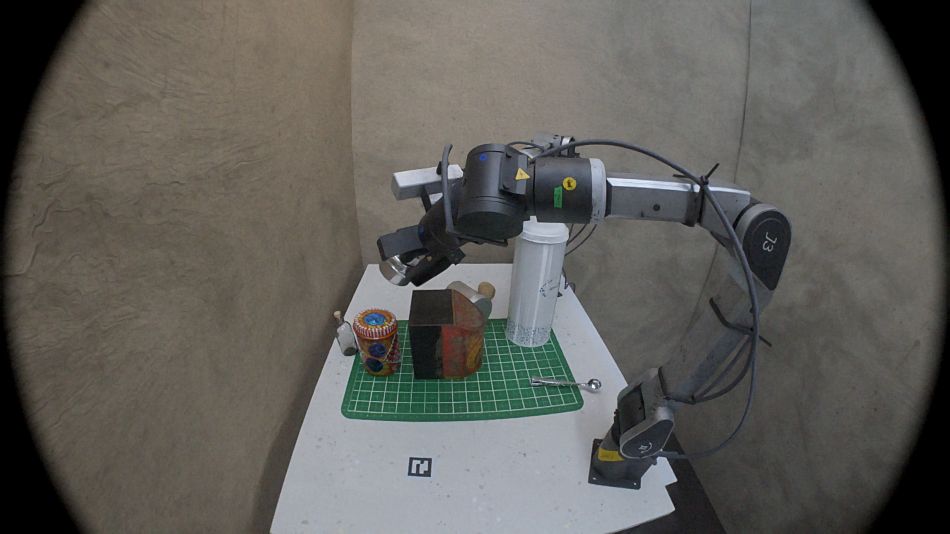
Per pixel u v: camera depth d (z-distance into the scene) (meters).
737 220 0.209
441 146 0.926
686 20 0.726
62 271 0.101
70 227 0.107
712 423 1.083
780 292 0.798
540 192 0.246
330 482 0.374
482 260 1.114
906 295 0.323
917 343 0.284
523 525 0.338
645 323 1.324
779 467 0.650
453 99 0.861
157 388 0.192
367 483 0.385
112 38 0.104
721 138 0.940
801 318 0.692
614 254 1.144
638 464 0.364
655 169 0.996
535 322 0.658
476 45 0.785
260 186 0.416
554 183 0.242
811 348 0.634
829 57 0.436
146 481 0.144
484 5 0.723
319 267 0.688
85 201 0.118
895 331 0.346
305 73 0.505
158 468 0.164
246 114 0.344
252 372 0.383
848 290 0.507
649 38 0.772
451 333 0.545
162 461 0.172
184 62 0.196
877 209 0.400
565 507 0.359
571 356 0.665
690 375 0.286
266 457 0.372
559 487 0.391
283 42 0.391
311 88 0.548
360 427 0.479
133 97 0.146
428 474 0.411
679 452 1.239
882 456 0.309
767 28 0.624
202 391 0.263
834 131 0.498
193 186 0.259
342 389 0.551
